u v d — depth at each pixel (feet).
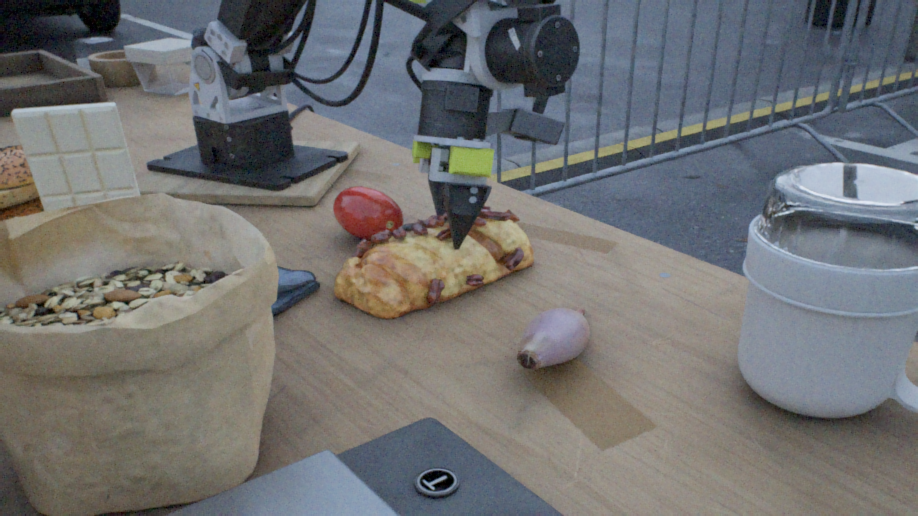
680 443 1.576
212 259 1.670
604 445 1.572
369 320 2.038
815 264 1.428
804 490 1.451
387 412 1.681
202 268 1.639
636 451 1.556
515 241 2.246
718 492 1.449
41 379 1.242
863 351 1.496
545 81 1.963
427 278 2.069
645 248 2.418
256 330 1.428
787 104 13.549
